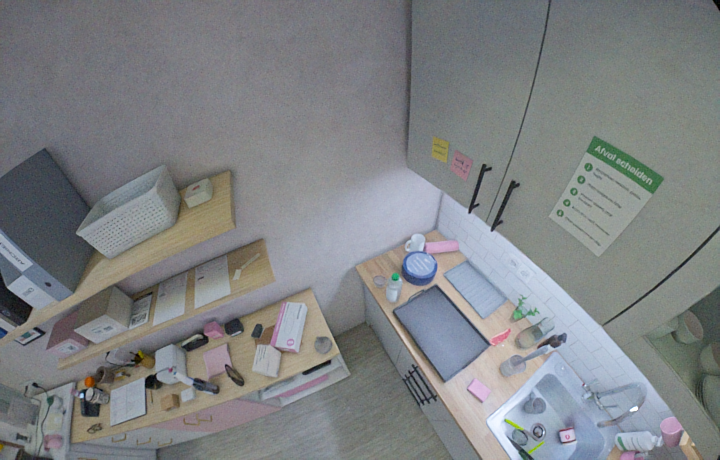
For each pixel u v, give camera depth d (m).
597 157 0.279
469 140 0.559
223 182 0.578
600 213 0.309
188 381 0.690
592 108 0.251
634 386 0.387
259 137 0.619
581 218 0.351
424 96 0.631
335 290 1.375
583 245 0.365
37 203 0.262
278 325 1.011
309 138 0.696
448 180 0.709
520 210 0.498
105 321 0.529
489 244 1.018
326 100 0.633
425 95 0.625
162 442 1.021
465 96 0.500
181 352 0.945
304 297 1.190
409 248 1.288
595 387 0.593
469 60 0.431
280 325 1.010
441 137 0.652
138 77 0.352
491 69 0.396
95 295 0.572
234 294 0.697
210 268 0.781
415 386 1.200
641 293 0.256
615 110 0.216
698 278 0.148
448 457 1.132
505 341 0.858
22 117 0.207
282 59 0.498
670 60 0.101
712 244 0.121
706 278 0.134
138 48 0.309
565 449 0.580
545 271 0.480
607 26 0.155
